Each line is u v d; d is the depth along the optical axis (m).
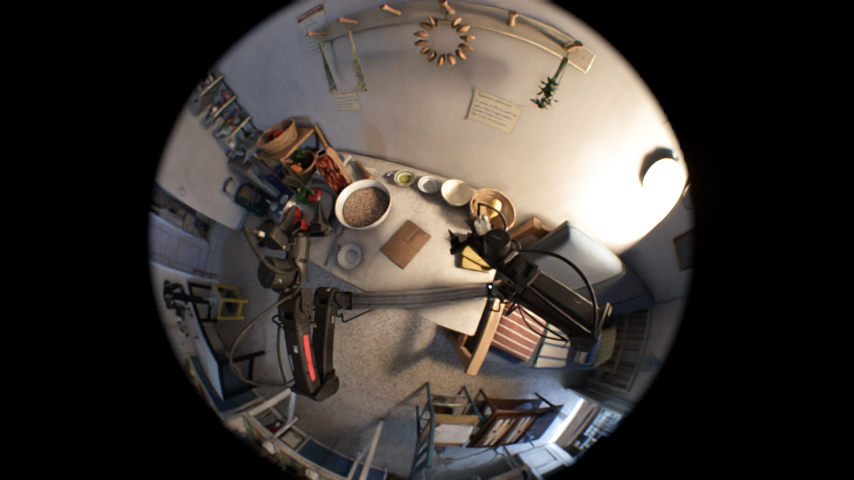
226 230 1.471
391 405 0.915
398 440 0.724
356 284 0.544
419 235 0.607
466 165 0.592
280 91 0.370
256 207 1.300
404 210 0.648
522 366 0.726
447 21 0.117
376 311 1.228
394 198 0.668
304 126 0.636
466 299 0.503
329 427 0.709
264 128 0.689
